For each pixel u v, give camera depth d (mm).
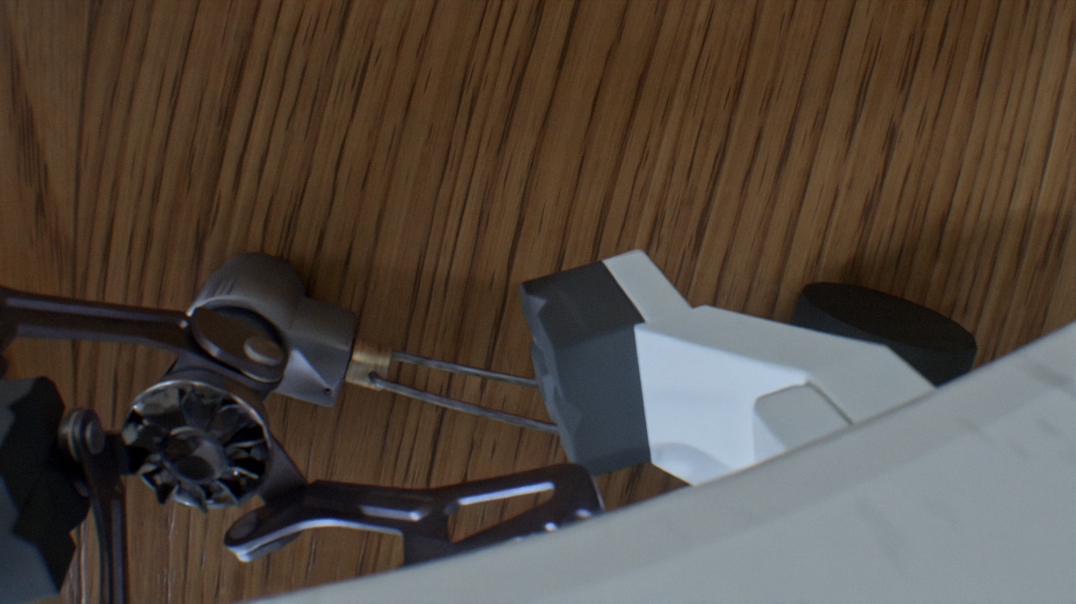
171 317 77
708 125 130
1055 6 143
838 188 136
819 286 132
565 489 67
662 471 135
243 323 96
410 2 118
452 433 126
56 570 65
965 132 141
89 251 111
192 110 113
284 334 101
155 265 113
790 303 137
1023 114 144
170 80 112
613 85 126
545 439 130
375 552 125
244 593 121
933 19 137
